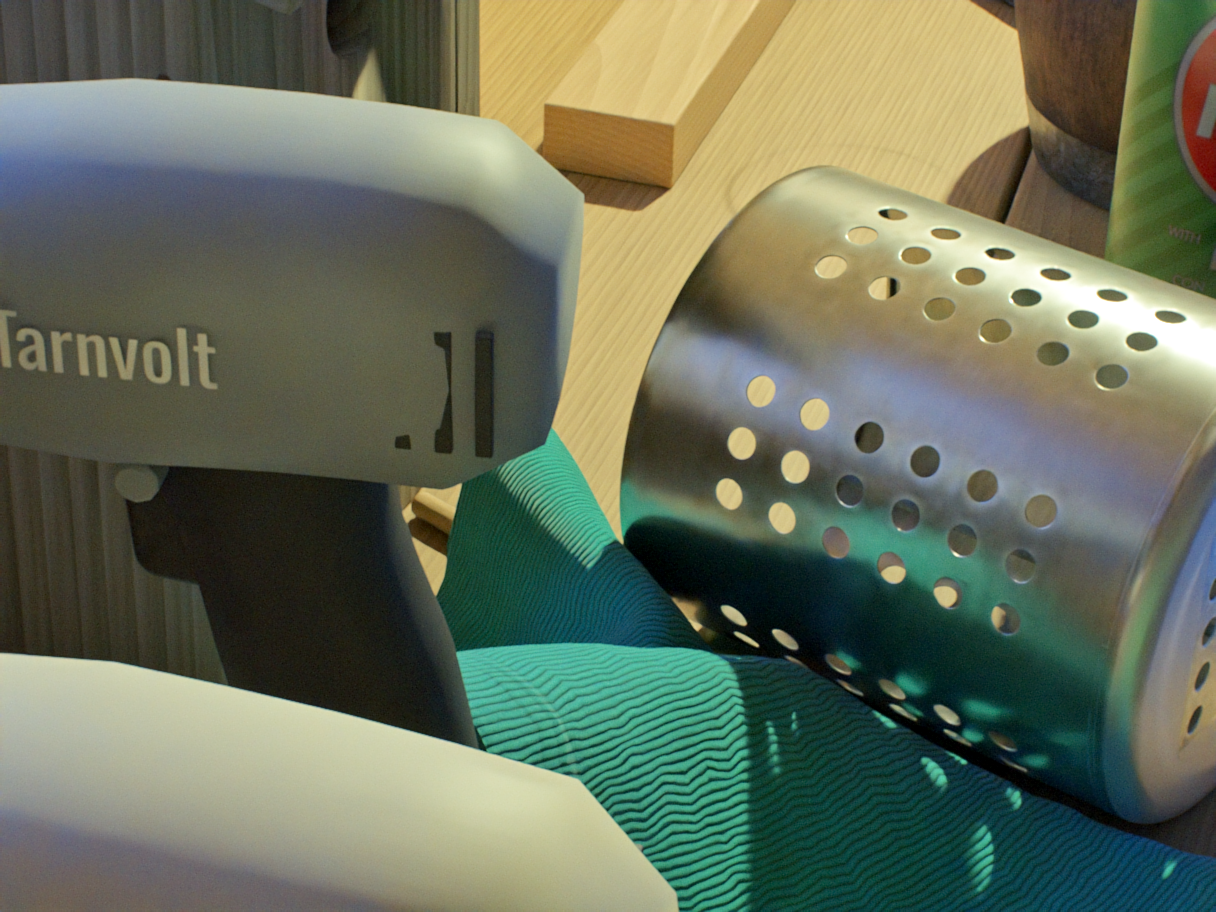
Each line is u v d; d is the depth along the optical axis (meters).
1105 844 0.671
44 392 0.504
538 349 0.496
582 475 0.751
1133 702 0.637
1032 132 0.982
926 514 0.654
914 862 0.655
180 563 0.547
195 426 0.504
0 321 0.495
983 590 0.648
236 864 0.344
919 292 0.674
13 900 0.345
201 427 0.504
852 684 0.697
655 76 0.981
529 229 0.494
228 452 0.510
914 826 0.659
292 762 0.357
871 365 0.667
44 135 0.500
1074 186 0.964
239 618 0.541
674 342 0.690
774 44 1.061
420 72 0.745
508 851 0.346
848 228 0.694
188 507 0.532
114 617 0.724
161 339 0.494
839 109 1.018
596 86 0.973
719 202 0.958
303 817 0.349
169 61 0.632
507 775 0.360
